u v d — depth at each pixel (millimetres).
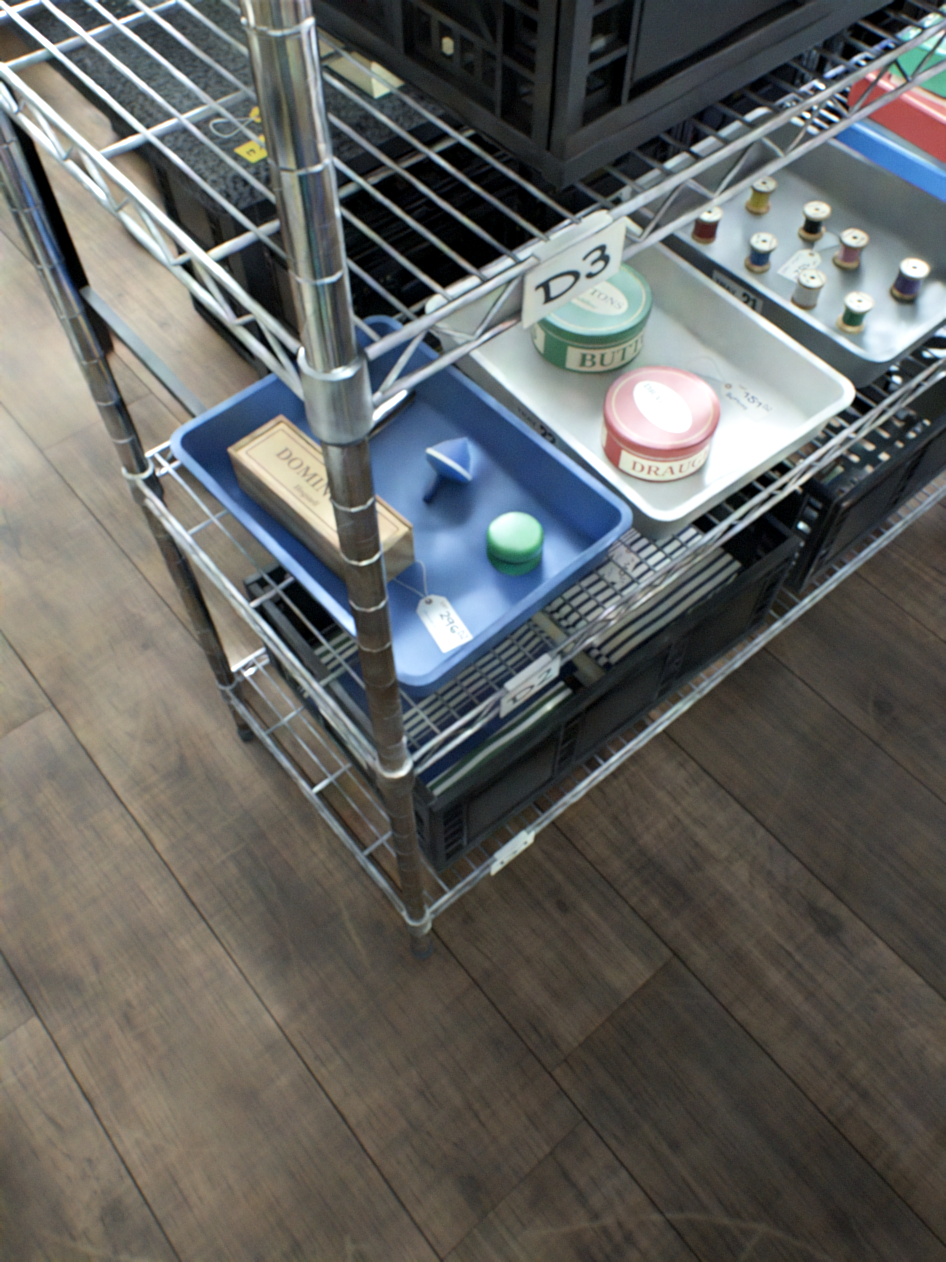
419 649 905
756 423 1052
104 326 1910
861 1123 1251
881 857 1430
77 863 1420
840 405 989
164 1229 1189
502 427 990
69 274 820
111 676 1579
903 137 1208
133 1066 1281
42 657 1597
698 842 1440
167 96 1104
